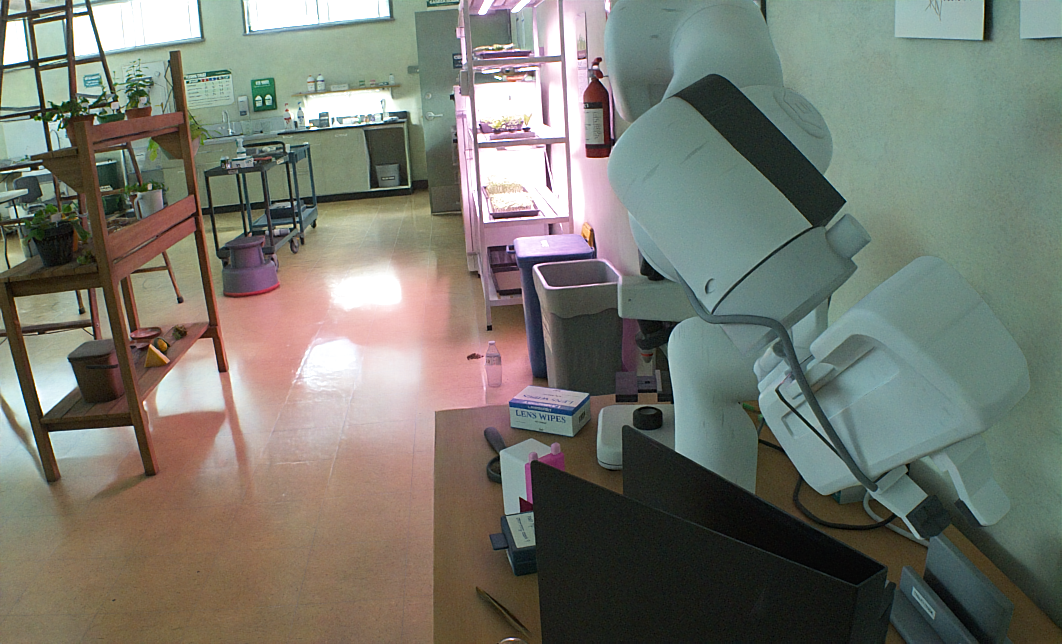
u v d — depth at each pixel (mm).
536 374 3671
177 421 3415
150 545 2447
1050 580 858
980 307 304
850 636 432
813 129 445
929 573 856
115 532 2525
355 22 9389
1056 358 838
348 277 5776
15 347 2706
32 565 2326
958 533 983
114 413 2833
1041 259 850
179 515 2630
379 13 9459
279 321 4811
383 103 9736
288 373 3927
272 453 3072
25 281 2678
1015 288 905
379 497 2709
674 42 652
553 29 4703
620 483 1190
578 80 3957
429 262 6066
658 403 1461
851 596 424
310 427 3292
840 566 466
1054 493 851
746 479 881
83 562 2348
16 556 2375
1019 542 921
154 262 6876
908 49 1078
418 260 6156
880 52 1157
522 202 4404
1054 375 843
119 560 2362
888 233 1207
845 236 379
